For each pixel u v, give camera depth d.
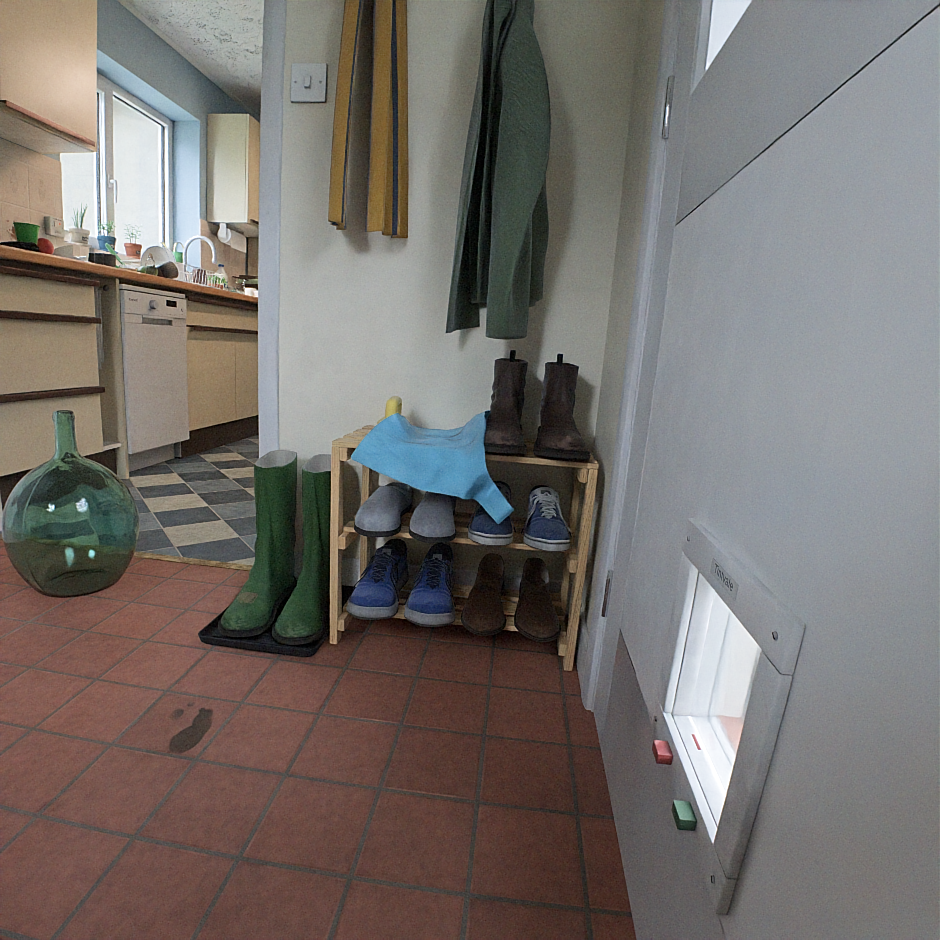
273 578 1.285
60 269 1.900
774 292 0.417
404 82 1.177
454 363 1.309
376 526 1.098
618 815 0.740
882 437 0.277
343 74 1.099
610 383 1.149
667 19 0.785
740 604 0.410
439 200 1.233
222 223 3.724
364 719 0.954
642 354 0.874
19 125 1.982
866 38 0.303
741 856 0.372
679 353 0.668
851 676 0.283
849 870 0.261
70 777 0.758
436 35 1.158
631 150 1.106
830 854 0.279
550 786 0.830
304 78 1.193
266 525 1.266
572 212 1.213
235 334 3.160
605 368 1.235
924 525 0.241
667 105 0.788
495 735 0.938
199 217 3.615
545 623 1.125
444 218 1.241
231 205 3.664
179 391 2.655
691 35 0.698
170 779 0.779
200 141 3.517
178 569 1.498
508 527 1.118
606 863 0.699
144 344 2.363
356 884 0.646
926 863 0.213
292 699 0.991
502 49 1.063
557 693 1.072
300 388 1.357
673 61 0.784
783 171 0.412
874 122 0.296
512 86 1.039
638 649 0.735
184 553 1.611
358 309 1.303
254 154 3.664
